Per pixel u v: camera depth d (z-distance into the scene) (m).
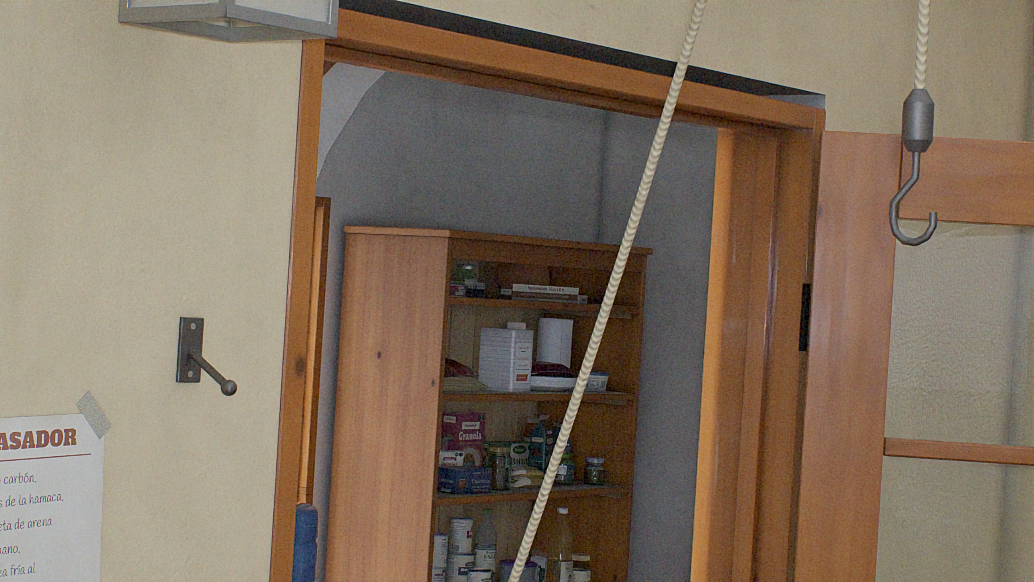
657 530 7.037
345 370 6.184
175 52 1.892
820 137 2.740
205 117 1.924
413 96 6.446
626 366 6.749
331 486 6.201
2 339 1.755
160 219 1.887
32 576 1.791
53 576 1.809
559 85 2.389
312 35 1.765
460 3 2.201
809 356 2.727
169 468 1.909
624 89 2.435
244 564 1.990
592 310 6.526
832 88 2.815
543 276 6.604
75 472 1.823
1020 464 2.714
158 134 1.880
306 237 2.031
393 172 6.390
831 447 2.724
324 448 6.207
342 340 6.197
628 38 2.441
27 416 1.780
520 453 6.735
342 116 4.392
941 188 2.716
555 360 6.781
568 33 2.350
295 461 2.034
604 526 6.778
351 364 6.170
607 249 6.541
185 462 1.925
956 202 2.714
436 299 5.975
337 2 1.774
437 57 2.174
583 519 6.831
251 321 1.982
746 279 2.833
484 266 6.708
